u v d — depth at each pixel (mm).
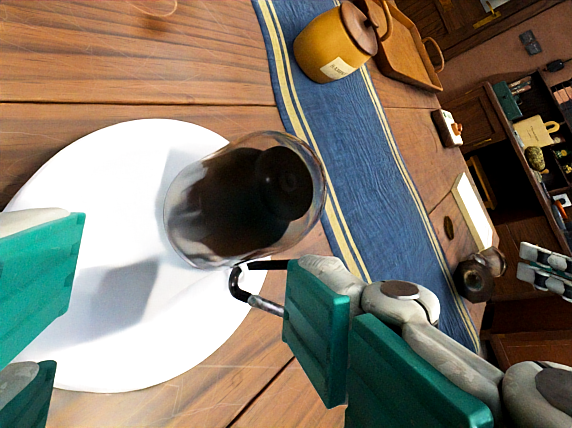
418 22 2716
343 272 69
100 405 120
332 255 258
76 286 87
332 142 326
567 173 2069
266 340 184
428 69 825
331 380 53
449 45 2566
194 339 107
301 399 186
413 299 54
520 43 2296
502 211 2087
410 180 451
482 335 2083
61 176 98
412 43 827
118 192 99
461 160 762
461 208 588
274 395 174
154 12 214
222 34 259
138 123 126
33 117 139
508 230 1818
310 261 72
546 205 1712
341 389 54
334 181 300
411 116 583
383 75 549
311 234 249
